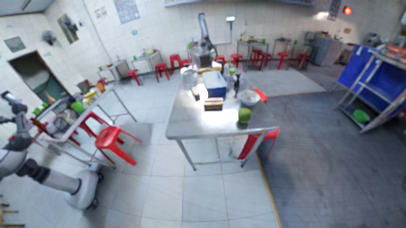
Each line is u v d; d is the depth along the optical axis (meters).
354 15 1.612
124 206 0.750
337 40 1.909
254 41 2.256
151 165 1.079
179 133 0.495
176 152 1.181
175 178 0.956
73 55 2.630
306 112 1.327
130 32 2.485
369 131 0.783
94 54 2.754
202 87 0.799
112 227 0.596
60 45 2.264
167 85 2.547
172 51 2.971
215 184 0.875
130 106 2.057
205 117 0.555
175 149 1.213
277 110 1.460
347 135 0.878
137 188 0.888
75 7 1.711
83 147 1.325
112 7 1.963
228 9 2.216
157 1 2.037
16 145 0.275
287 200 0.646
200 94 0.681
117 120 1.759
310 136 1.033
